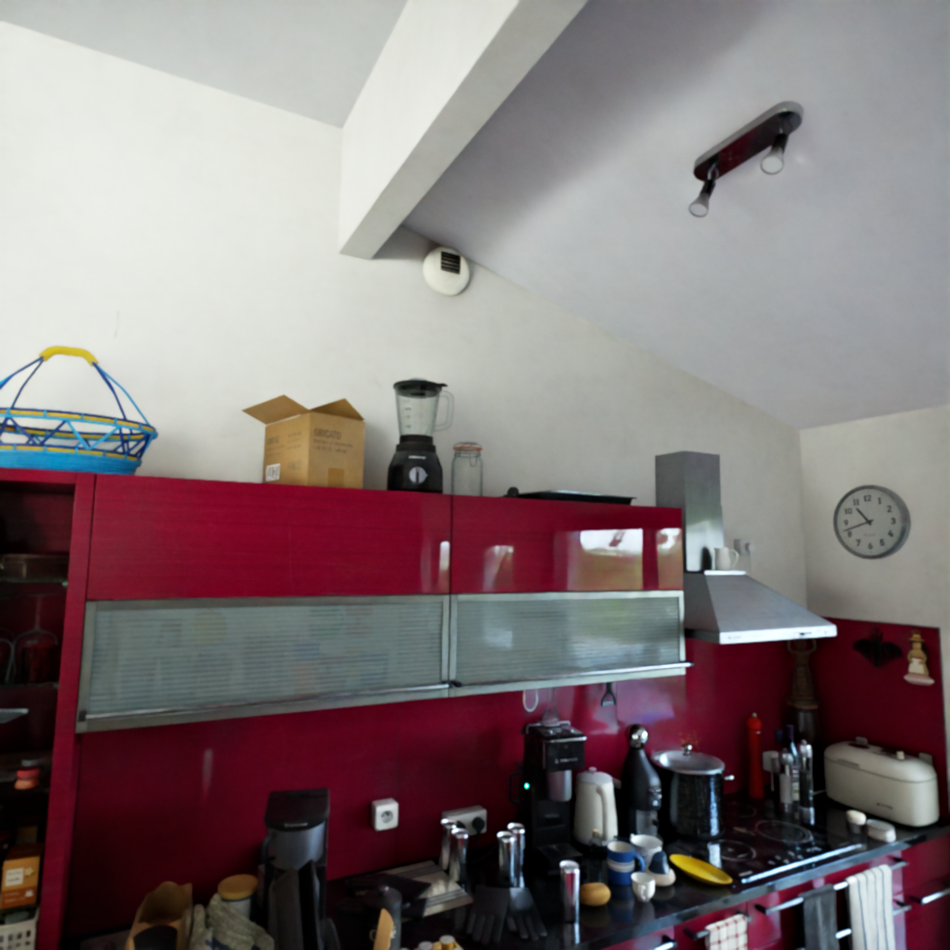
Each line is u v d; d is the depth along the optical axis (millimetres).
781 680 2953
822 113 1476
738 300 2253
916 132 1466
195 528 1554
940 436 2623
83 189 1837
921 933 2338
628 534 2162
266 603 1613
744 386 2870
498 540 1932
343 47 1857
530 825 2118
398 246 2274
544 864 2035
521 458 2427
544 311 2539
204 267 1968
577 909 1772
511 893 1881
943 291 1961
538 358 2505
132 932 1446
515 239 2214
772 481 3057
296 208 2117
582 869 2038
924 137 1474
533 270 2372
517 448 2423
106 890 1705
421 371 2271
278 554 1637
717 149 1621
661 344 2680
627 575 2144
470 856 2135
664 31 1376
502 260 2356
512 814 2268
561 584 2021
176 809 1797
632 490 2660
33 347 1747
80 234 1823
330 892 1897
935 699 2571
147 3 1717
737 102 1500
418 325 2282
